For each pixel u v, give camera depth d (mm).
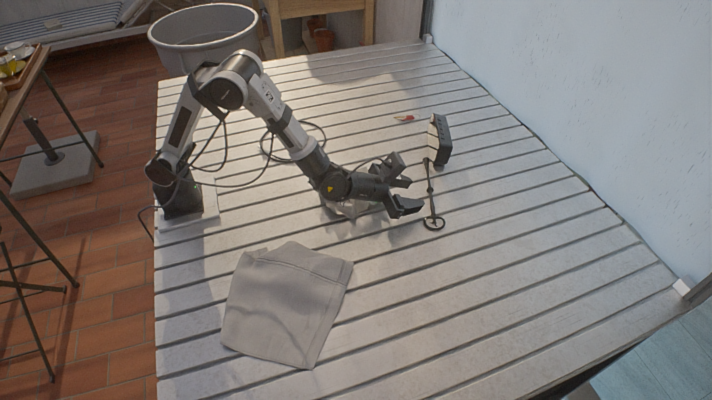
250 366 625
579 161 939
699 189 661
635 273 762
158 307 695
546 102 999
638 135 760
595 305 700
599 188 897
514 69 1075
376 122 1096
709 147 628
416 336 663
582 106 879
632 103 761
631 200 820
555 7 878
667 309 690
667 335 1449
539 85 1003
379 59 1364
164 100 1180
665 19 644
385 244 801
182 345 647
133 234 1802
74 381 1320
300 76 1277
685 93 644
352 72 1296
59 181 1969
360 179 752
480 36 1185
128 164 2153
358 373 619
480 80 1250
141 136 2334
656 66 688
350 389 613
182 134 680
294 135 652
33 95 2712
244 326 667
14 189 1920
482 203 898
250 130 1075
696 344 1416
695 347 1408
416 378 614
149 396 1299
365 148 1016
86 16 2817
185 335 659
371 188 764
